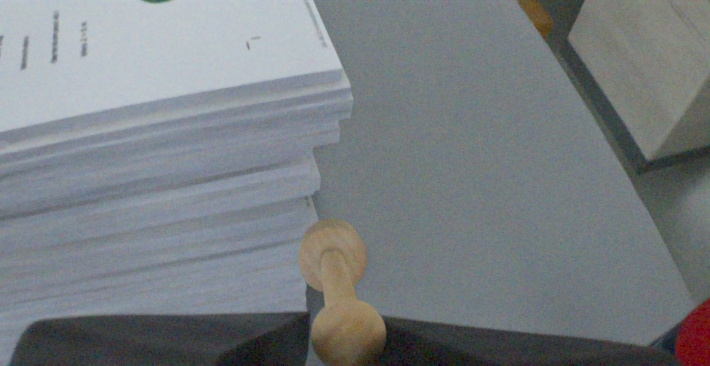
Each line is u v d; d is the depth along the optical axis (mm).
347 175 330
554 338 72
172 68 150
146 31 157
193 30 159
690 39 1168
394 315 284
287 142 165
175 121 147
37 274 191
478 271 302
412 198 325
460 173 339
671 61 1243
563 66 1641
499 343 70
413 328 91
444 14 423
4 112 136
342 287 120
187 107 148
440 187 332
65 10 160
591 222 328
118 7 162
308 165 190
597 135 369
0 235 165
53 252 181
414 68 385
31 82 143
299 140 166
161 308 233
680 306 299
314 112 161
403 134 351
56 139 138
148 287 222
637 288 304
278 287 250
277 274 241
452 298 292
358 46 392
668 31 1232
